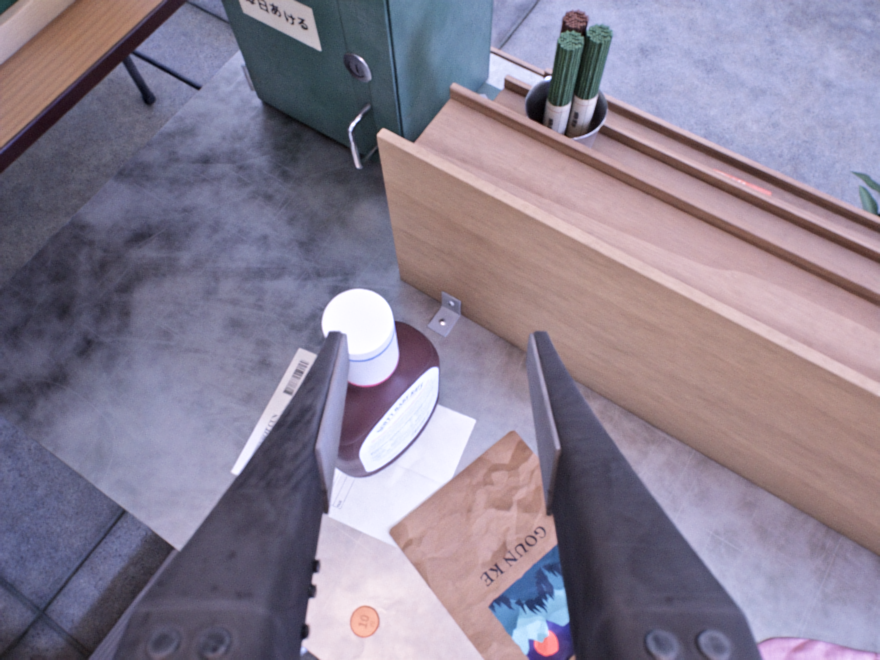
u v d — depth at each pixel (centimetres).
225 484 59.0
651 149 59.3
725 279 47.3
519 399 61.2
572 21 48.3
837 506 52.2
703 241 48.6
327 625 54.3
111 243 69.1
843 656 52.1
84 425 61.5
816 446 46.8
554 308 52.6
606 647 9.8
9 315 66.2
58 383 63.2
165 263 68.0
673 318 44.1
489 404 61.1
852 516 52.1
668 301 42.9
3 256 168.6
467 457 59.3
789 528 56.1
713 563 55.2
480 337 63.7
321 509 13.9
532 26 193.4
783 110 178.8
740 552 55.5
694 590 10.2
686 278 47.4
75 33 98.7
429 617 54.3
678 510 56.9
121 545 140.1
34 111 93.2
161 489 59.0
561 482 13.0
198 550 10.9
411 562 55.8
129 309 66.1
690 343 45.4
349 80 62.1
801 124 176.8
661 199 49.8
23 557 139.8
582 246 43.4
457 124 53.4
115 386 62.9
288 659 10.9
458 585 55.0
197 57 192.7
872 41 187.0
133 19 99.5
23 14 95.8
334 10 55.2
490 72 76.5
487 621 53.8
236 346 64.2
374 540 56.7
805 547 55.5
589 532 11.3
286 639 10.7
